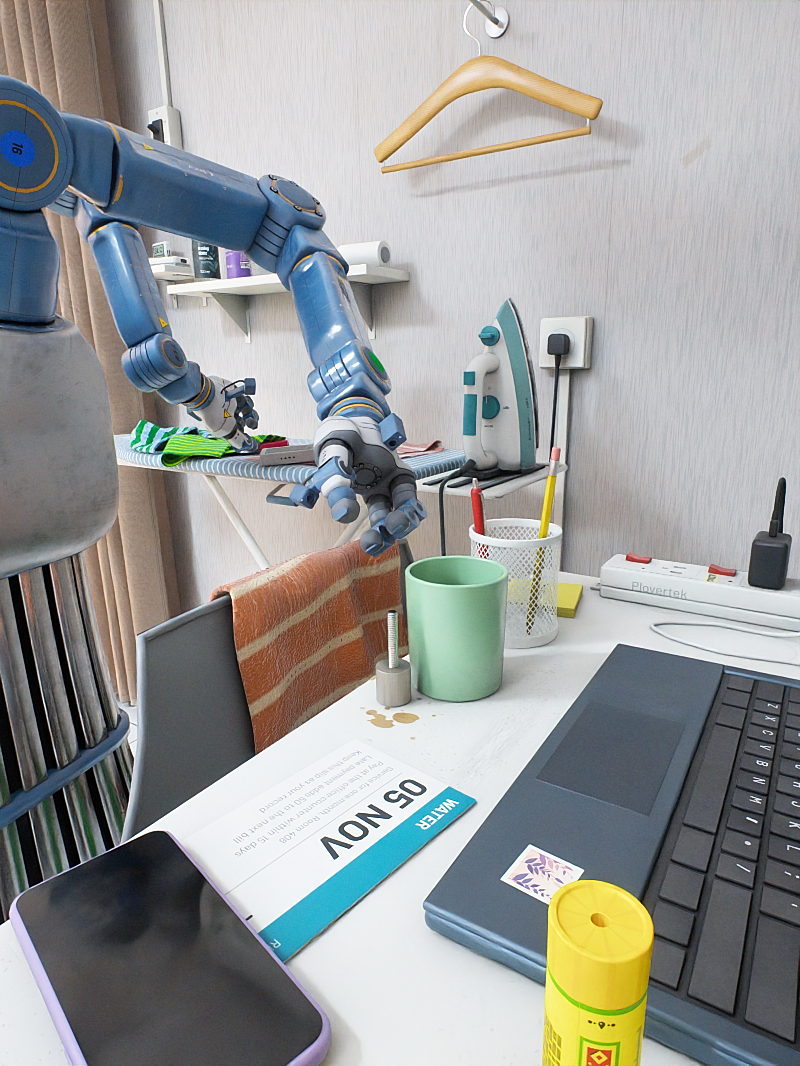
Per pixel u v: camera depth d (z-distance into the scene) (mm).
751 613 625
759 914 285
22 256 662
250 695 576
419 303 1377
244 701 588
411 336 1404
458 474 1087
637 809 348
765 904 288
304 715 632
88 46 1548
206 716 549
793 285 1020
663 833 331
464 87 1150
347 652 665
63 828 856
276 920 301
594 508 1270
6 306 671
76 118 667
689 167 1061
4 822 754
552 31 1126
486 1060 242
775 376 1059
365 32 1309
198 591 1997
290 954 284
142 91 1669
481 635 480
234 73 1503
